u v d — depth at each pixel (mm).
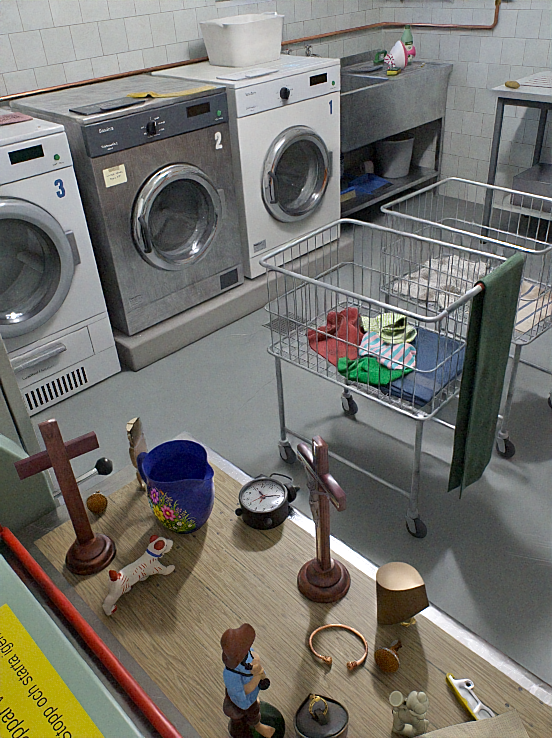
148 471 933
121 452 2515
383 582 781
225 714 676
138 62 3326
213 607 851
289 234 3476
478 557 1994
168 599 866
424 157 4711
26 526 995
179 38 3439
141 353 2964
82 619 814
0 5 2785
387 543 2061
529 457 2354
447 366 1956
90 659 800
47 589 856
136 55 3304
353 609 836
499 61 4019
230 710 675
